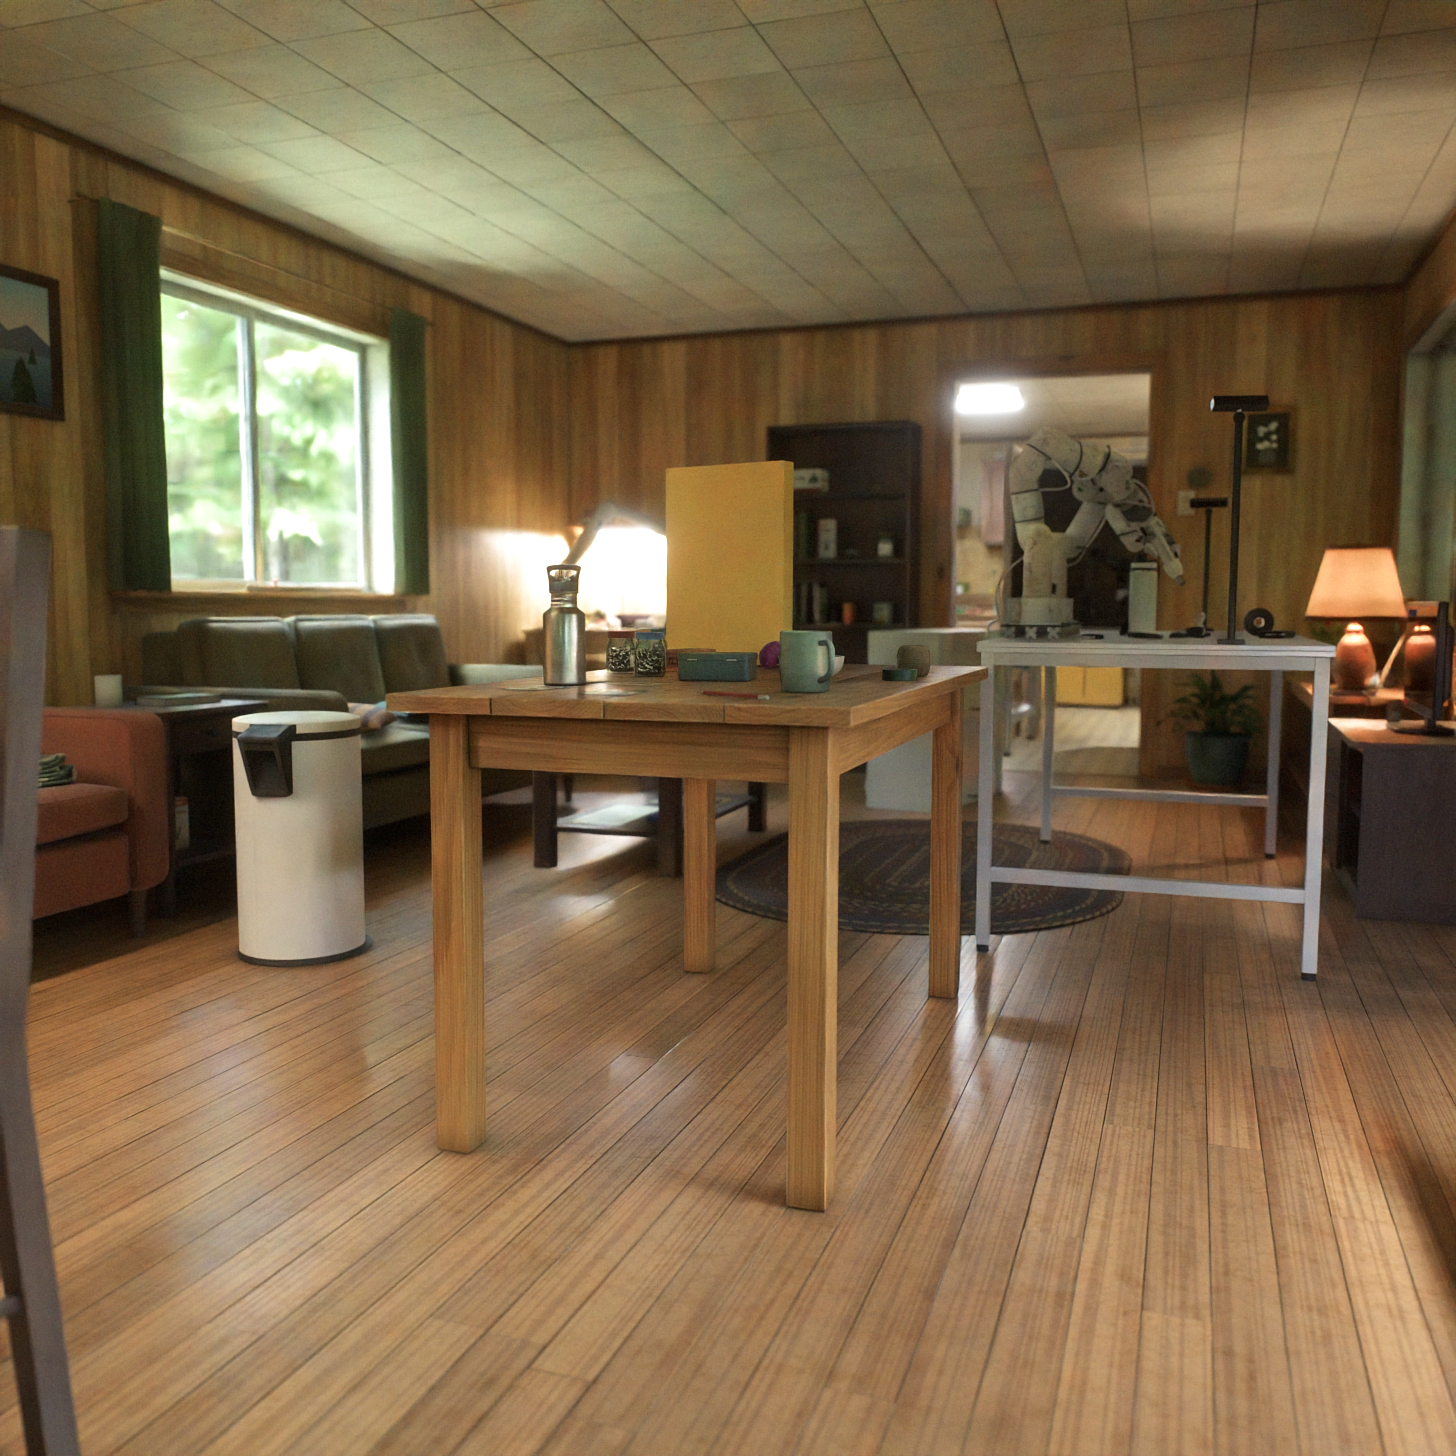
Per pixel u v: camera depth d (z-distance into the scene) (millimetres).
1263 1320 1610
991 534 11515
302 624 4910
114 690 3712
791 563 2870
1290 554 6287
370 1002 2884
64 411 4139
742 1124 2212
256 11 3284
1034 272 5848
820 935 1858
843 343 6924
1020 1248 1788
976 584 11923
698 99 3852
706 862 3087
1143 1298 1662
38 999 2900
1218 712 6457
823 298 6354
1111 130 4093
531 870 4311
